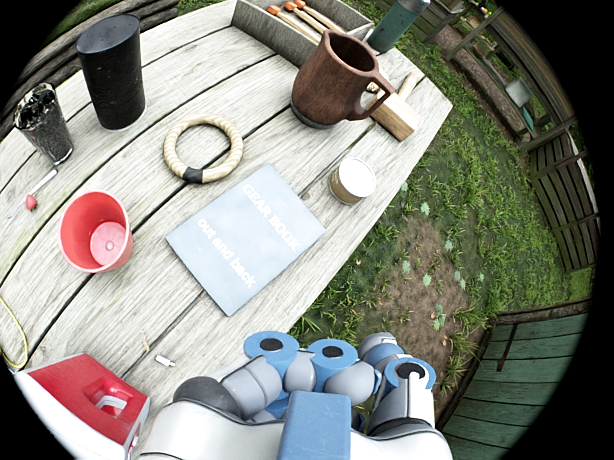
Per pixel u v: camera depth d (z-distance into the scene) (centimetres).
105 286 35.8
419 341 134.8
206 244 41.2
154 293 38.2
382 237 142.2
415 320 137.0
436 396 130.3
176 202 42.6
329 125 52.7
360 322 126.9
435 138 181.1
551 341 88.9
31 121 24.1
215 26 54.8
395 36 63.3
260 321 42.1
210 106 48.6
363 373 9.8
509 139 243.3
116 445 15.4
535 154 244.9
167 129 44.9
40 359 27.9
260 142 49.7
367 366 10.3
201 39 52.4
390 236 144.3
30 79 79.0
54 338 30.3
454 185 174.6
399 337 131.5
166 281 39.3
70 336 31.6
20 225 31.8
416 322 136.9
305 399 5.6
